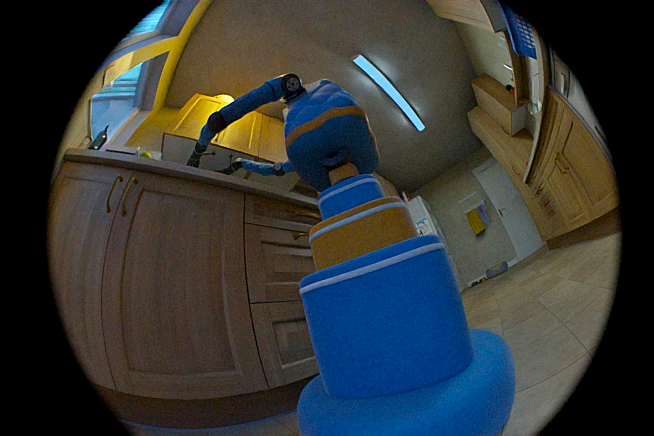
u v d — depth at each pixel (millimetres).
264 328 489
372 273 311
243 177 1313
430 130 2308
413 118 1994
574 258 389
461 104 1801
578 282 214
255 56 1001
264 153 1242
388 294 289
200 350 324
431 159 2969
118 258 240
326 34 945
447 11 375
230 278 494
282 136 1514
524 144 1146
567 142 265
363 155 626
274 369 432
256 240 622
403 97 1753
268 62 1108
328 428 170
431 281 273
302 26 821
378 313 284
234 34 691
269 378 405
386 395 223
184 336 312
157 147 864
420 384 210
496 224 2510
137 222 324
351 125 505
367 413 178
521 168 1230
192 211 487
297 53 1097
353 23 842
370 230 378
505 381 123
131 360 152
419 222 2755
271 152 1306
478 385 138
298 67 1249
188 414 195
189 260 423
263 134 1338
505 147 1370
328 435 158
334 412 201
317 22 803
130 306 226
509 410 84
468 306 1326
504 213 2296
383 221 375
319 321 324
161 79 584
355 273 320
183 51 575
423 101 1807
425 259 289
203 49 685
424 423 121
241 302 483
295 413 404
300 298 634
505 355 173
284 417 372
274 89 527
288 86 553
